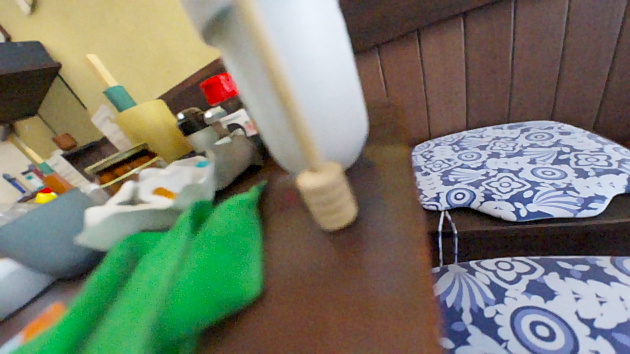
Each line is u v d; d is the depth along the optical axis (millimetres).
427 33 500
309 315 60
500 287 217
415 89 585
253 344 58
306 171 87
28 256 117
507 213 321
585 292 182
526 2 410
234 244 85
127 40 750
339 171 79
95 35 775
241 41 86
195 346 64
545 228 306
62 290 133
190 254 80
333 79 97
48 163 541
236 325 66
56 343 52
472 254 410
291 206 118
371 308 56
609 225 271
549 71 466
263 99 100
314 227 95
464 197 379
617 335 150
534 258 236
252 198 119
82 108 1090
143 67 805
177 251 84
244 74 96
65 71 953
